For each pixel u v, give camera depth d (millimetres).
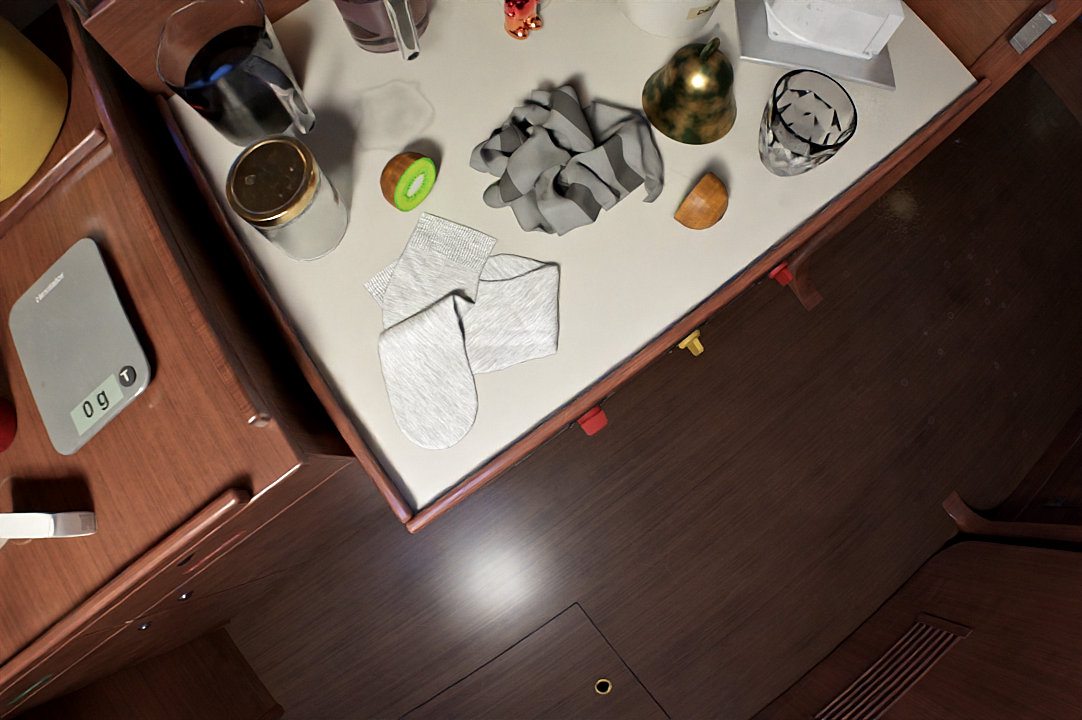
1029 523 1110
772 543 1354
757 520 1365
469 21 643
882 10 552
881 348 1436
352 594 1345
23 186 522
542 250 590
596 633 1324
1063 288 1461
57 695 687
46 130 507
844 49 617
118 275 499
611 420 1415
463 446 557
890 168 587
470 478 535
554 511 1378
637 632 1322
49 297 478
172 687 998
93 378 463
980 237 1491
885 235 1492
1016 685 740
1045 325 1440
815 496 1372
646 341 573
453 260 586
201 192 586
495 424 560
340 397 566
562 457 1400
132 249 503
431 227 593
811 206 596
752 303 1462
